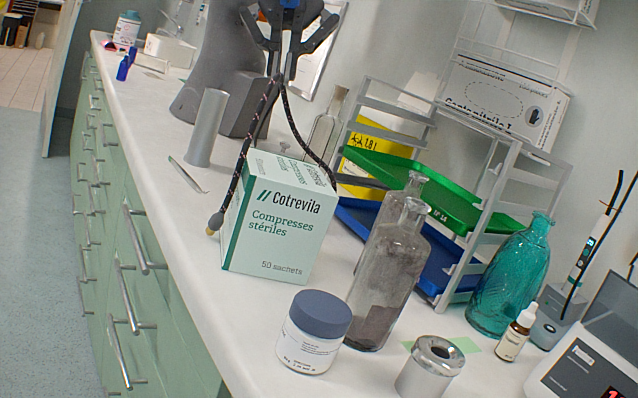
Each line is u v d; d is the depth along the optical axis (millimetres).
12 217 1800
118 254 888
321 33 531
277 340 379
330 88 1304
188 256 480
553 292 599
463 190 753
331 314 361
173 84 1440
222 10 1000
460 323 548
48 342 1249
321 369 365
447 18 969
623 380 344
